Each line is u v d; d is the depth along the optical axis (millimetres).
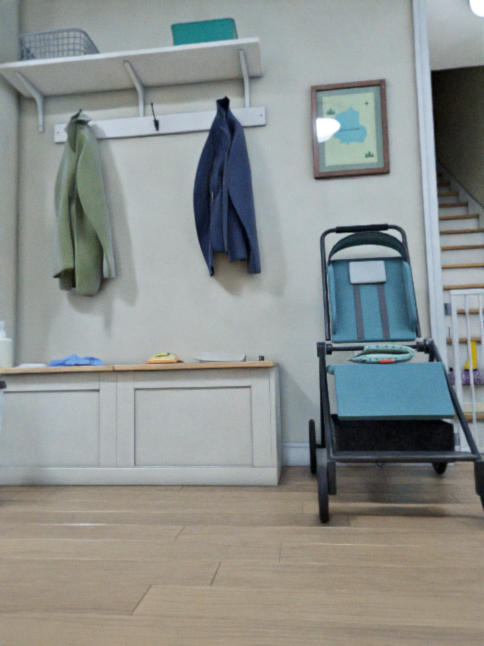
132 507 1611
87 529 1401
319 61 2369
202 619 883
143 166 2434
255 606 925
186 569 1103
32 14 2583
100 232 2243
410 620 863
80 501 1704
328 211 2300
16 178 2492
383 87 2297
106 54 2225
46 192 2486
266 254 2319
